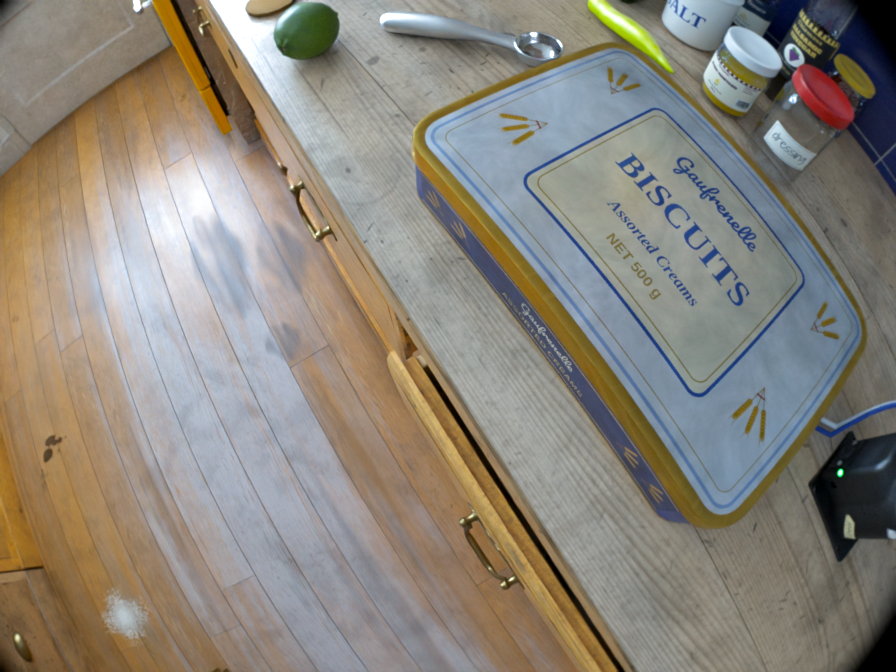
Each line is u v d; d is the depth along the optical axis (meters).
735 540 0.287
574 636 0.343
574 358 0.278
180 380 1.230
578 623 0.355
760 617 0.265
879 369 0.319
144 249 1.355
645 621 0.274
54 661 0.818
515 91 0.324
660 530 0.293
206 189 1.411
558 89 0.325
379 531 1.116
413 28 0.412
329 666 1.007
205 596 1.057
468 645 1.024
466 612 1.051
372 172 0.377
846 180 0.384
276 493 1.143
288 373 1.233
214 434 1.187
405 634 1.036
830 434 0.292
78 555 1.072
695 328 0.269
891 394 0.311
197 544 1.100
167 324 1.279
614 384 0.260
